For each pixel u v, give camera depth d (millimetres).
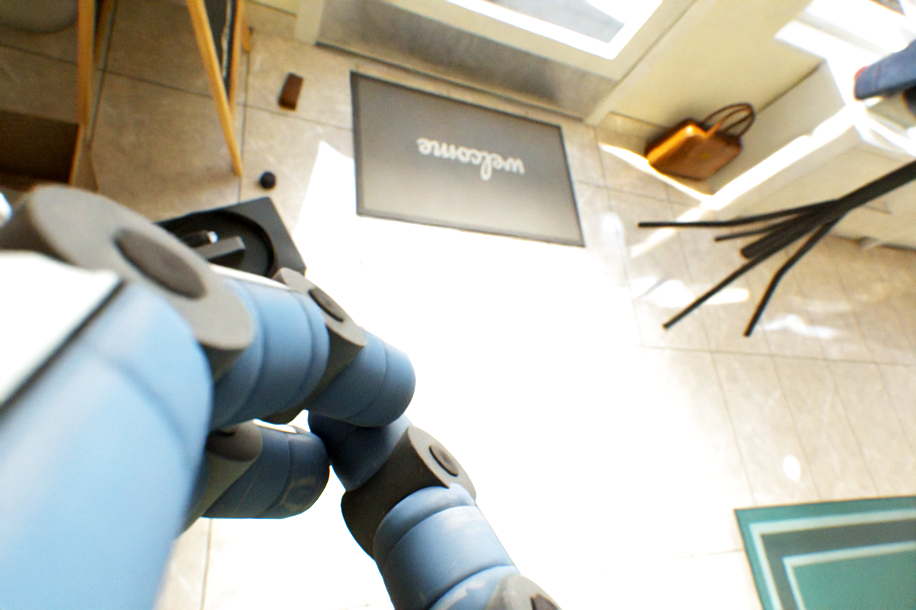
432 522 81
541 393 1410
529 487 1291
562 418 1408
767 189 1899
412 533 80
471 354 1364
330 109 1469
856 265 2355
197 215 864
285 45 1486
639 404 1540
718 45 1662
